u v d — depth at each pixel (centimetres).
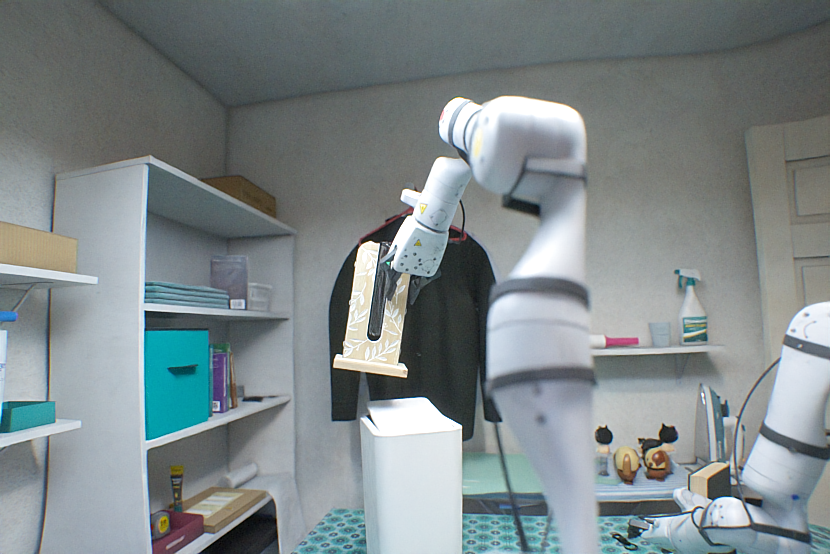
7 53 113.3
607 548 106.4
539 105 44.8
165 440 118.8
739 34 163.2
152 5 139.6
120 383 110.4
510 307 39.6
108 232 114.0
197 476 177.4
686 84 174.2
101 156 138.4
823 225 145.6
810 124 148.3
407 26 160.5
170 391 124.0
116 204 114.0
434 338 160.6
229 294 163.4
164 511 141.1
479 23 159.6
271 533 174.5
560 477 34.5
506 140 43.2
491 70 190.2
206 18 148.8
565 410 35.6
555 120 43.8
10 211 109.3
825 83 165.2
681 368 168.5
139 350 109.9
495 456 171.3
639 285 173.8
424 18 156.4
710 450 139.3
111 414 110.5
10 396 107.7
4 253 87.1
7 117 110.7
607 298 175.8
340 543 116.6
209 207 155.4
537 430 35.9
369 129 199.3
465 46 173.3
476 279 161.5
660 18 153.0
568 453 34.6
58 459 113.3
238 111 212.8
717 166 170.2
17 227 89.7
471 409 153.6
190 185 132.2
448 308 157.8
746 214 167.0
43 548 112.3
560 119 44.0
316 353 197.8
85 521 110.5
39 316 115.5
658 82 176.5
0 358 90.4
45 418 100.2
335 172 201.3
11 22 115.6
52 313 116.5
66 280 98.3
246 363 199.8
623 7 148.1
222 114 209.7
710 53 172.9
